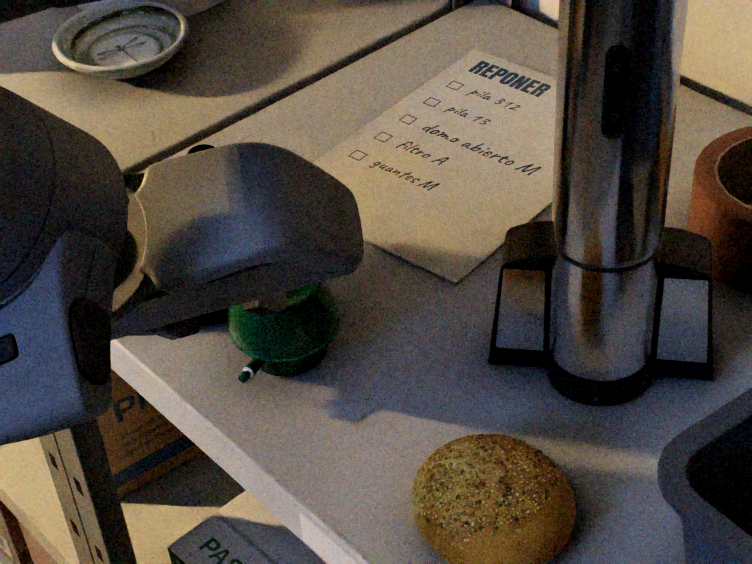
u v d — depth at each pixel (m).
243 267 0.539
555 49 0.947
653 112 0.570
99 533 0.976
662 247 0.654
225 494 1.157
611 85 0.558
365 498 0.648
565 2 0.552
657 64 0.554
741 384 0.688
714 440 0.550
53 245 0.491
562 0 0.555
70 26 0.980
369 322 0.744
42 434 0.506
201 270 0.539
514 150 0.854
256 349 0.695
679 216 0.795
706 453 0.551
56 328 0.490
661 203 0.610
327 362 0.722
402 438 0.676
